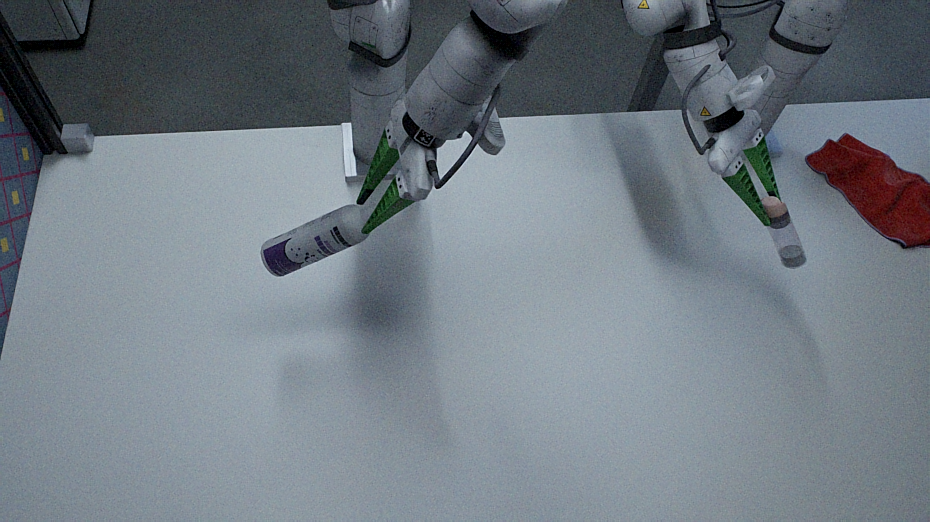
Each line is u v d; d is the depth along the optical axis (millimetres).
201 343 1084
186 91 2385
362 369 1083
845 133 1410
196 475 981
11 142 1130
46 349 1058
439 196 1269
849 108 1478
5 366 1040
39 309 1091
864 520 1025
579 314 1165
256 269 1160
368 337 1112
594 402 1086
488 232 1237
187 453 995
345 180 1263
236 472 987
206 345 1083
